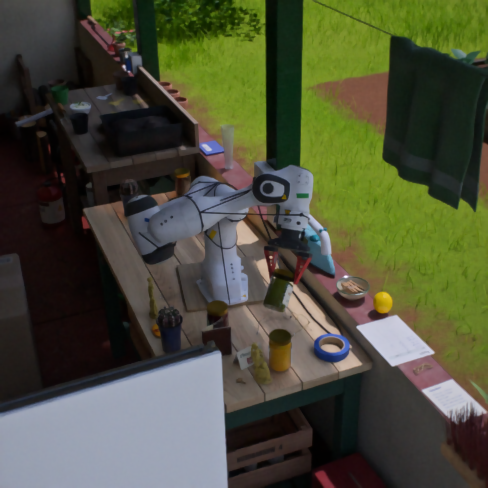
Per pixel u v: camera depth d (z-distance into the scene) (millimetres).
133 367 809
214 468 911
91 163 3377
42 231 4637
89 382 794
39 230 4649
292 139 2696
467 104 1682
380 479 2340
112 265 2806
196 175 3694
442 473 2064
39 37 5853
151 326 2471
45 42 5889
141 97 4140
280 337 2218
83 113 3704
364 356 2317
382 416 2337
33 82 5998
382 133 5789
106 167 3384
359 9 9058
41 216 4656
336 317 2502
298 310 2535
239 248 2902
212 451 895
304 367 2277
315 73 7269
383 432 2355
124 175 3476
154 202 2248
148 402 817
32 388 3182
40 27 5821
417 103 1835
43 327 3774
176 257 2853
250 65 7539
